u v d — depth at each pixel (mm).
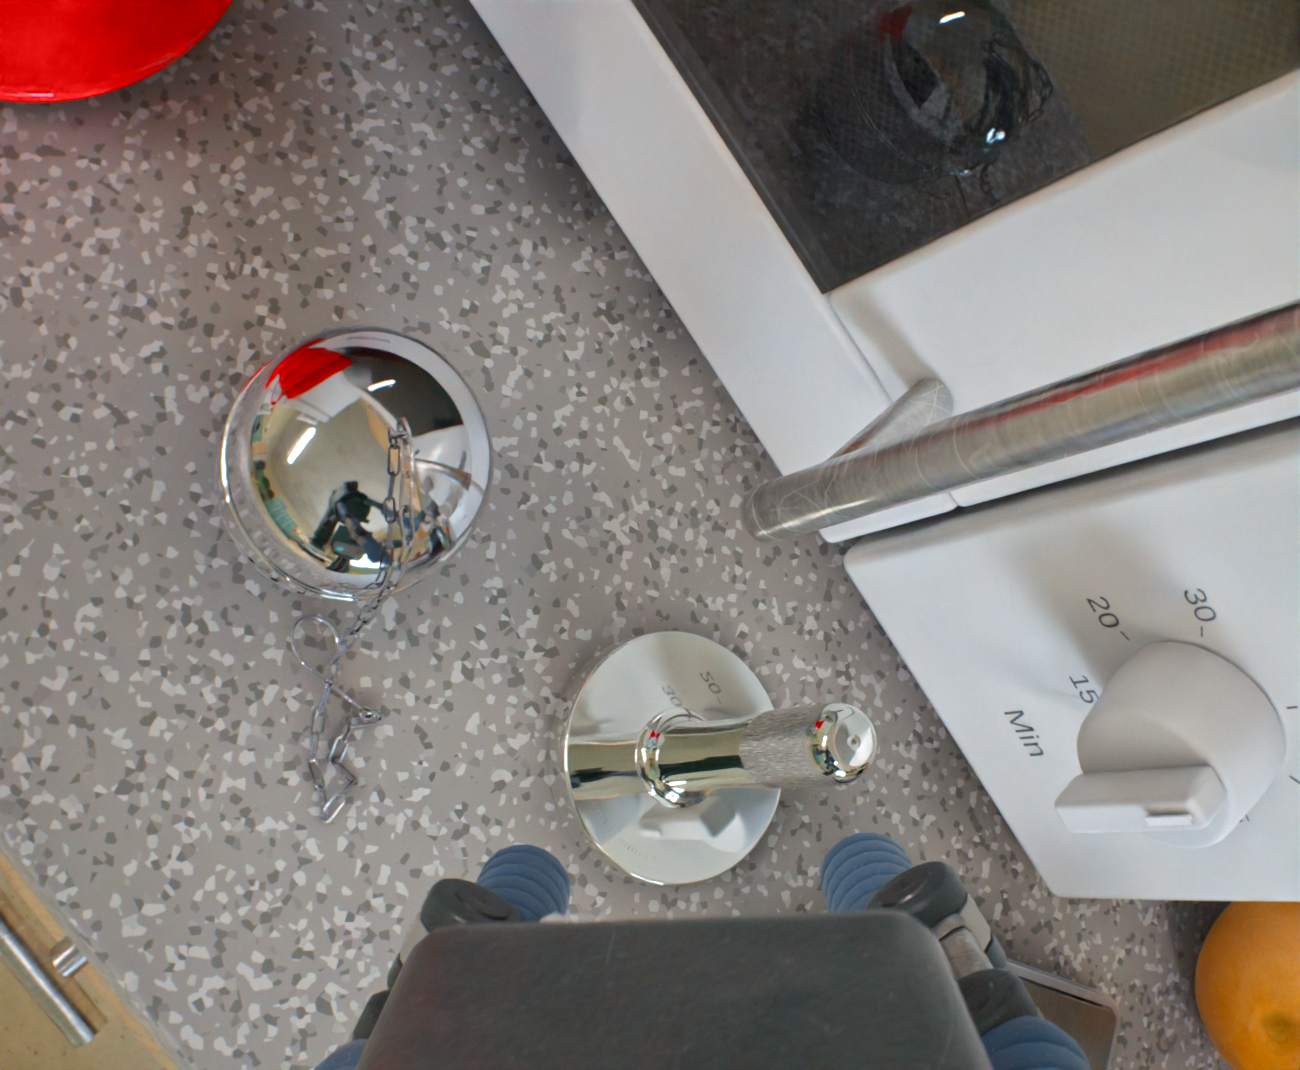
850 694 378
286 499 253
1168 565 287
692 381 364
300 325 311
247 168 308
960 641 347
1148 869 350
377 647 311
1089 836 358
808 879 364
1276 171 220
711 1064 68
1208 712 283
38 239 281
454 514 268
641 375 356
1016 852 402
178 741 285
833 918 86
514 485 334
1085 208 250
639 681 335
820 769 283
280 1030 288
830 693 375
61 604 276
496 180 341
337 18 323
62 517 278
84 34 278
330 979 296
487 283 337
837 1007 74
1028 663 335
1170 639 299
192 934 282
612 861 326
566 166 352
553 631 335
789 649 370
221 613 294
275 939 291
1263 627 279
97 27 279
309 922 295
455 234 334
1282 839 311
